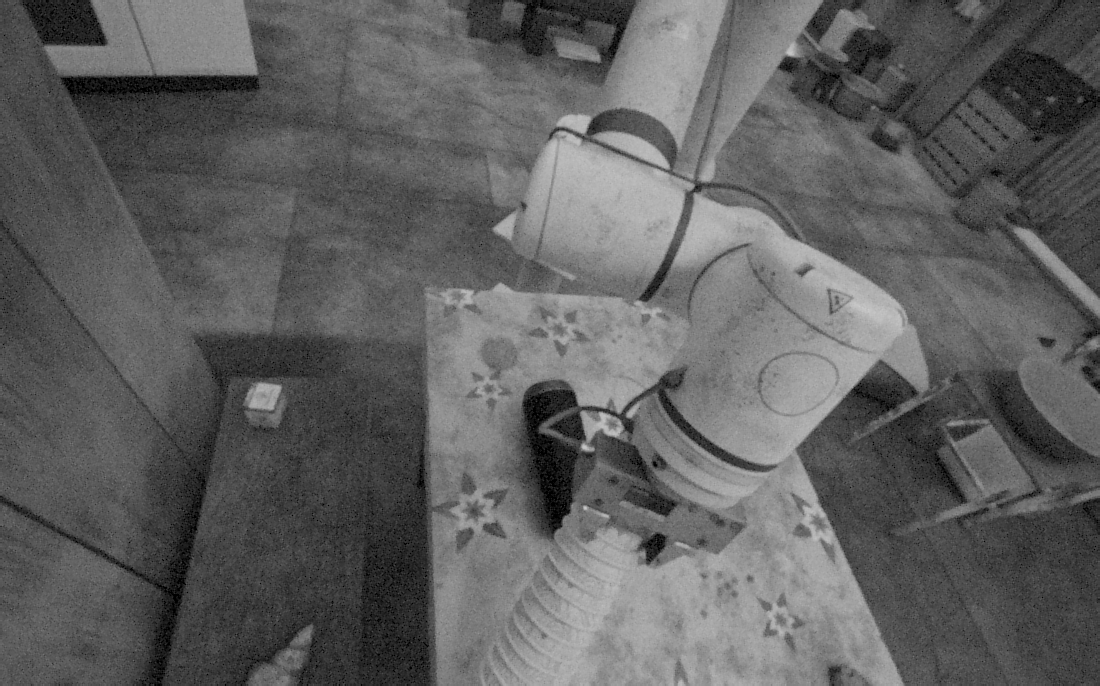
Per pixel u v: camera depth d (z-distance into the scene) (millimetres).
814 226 2780
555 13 3518
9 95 482
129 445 716
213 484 849
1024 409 1375
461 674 532
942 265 2925
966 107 3465
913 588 1607
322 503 878
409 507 1328
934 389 1572
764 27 718
